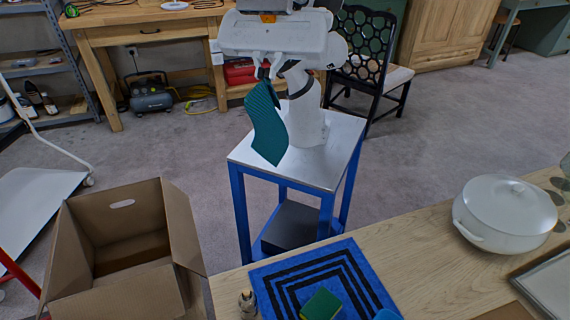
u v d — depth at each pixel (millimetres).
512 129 2682
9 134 1743
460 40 3374
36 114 2507
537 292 716
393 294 734
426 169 2274
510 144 2519
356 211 1963
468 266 793
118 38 2173
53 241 1026
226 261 1685
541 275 748
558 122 2776
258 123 612
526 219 732
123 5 2270
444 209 936
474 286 752
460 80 3385
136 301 898
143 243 1310
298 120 1103
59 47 2530
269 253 1541
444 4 3023
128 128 2616
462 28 3291
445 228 882
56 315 837
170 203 1128
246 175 2200
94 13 2113
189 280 1219
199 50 3035
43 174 2040
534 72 3566
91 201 1153
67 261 1013
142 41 2238
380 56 3262
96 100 2762
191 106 2898
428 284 754
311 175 1044
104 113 2787
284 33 543
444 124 2727
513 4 3226
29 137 2503
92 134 2545
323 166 1080
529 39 4032
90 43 2131
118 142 2469
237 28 569
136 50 2791
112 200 1184
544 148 2484
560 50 3913
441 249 830
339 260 796
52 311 833
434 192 2099
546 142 2546
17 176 2022
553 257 787
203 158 2334
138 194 1212
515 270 786
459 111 2895
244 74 2761
